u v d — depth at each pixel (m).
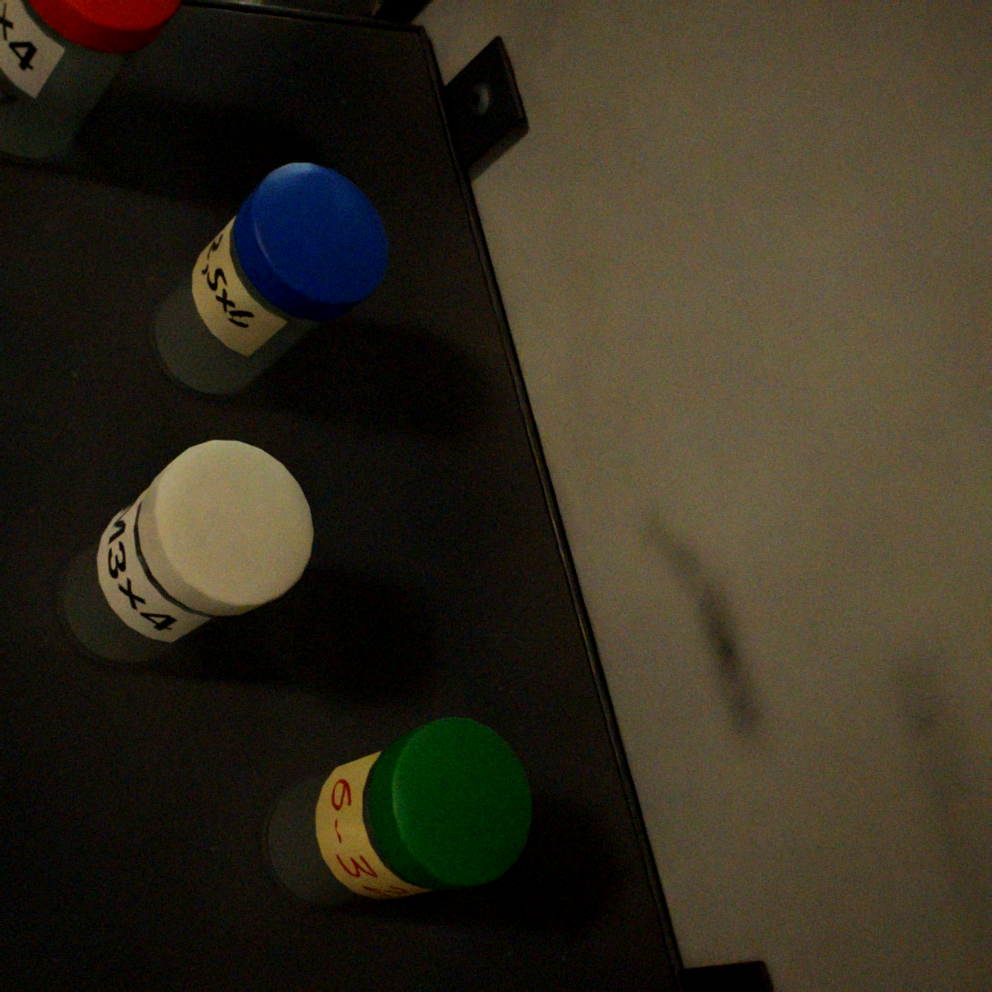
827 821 0.303
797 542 0.303
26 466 0.286
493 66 0.359
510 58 0.362
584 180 0.345
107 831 0.272
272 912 0.285
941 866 0.281
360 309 0.342
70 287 0.303
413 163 0.365
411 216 0.359
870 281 0.283
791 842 0.311
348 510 0.323
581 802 0.333
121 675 0.283
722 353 0.315
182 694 0.289
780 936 0.315
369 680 0.313
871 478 0.287
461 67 0.378
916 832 0.285
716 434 0.318
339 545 0.319
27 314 0.296
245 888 0.284
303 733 0.301
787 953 0.314
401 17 0.391
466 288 0.362
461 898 0.309
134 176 0.319
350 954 0.291
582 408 0.352
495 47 0.358
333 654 0.310
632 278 0.335
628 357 0.338
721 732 0.324
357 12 0.393
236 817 0.287
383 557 0.324
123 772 0.278
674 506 0.330
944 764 0.279
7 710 0.269
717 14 0.308
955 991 0.281
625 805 0.340
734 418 0.314
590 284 0.346
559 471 0.360
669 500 0.331
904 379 0.279
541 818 0.326
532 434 0.359
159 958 0.271
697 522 0.325
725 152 0.310
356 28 0.368
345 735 0.306
